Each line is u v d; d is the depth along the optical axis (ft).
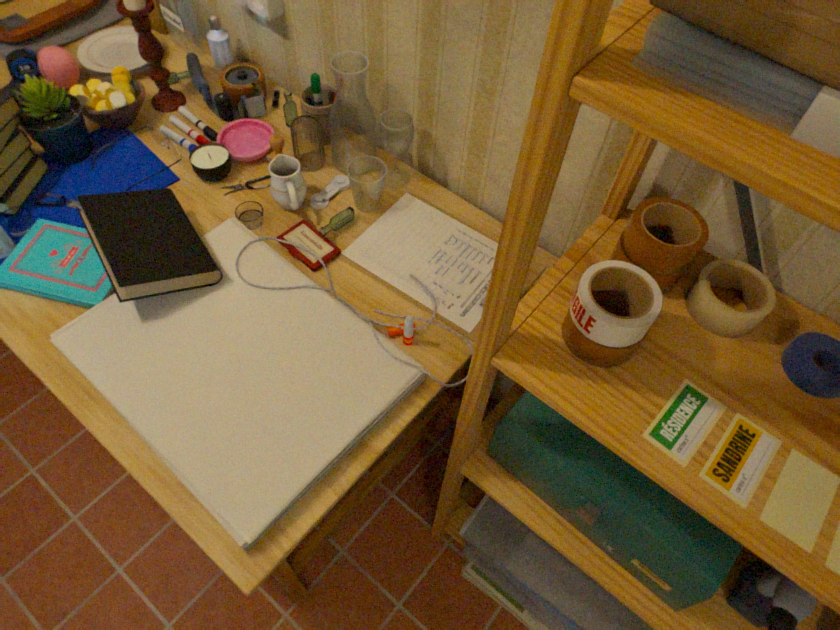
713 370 2.639
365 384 3.176
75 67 4.479
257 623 4.858
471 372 2.823
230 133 4.312
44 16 4.743
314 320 3.387
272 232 3.868
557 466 3.278
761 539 2.237
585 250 2.996
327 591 5.016
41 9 4.793
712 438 2.456
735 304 2.850
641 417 2.493
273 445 2.963
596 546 3.536
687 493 2.321
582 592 3.993
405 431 5.661
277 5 4.151
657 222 2.857
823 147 1.354
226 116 4.410
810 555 2.213
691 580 3.023
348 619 4.906
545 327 2.723
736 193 2.748
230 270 3.556
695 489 2.332
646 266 2.712
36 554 5.069
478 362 2.715
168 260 3.332
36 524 5.203
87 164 4.108
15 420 5.720
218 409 3.056
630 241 2.723
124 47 4.798
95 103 4.188
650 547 3.104
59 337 3.246
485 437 3.897
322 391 3.141
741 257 3.068
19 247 3.600
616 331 2.397
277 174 3.911
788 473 2.385
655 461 2.388
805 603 2.850
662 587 3.269
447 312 3.563
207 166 3.994
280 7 4.180
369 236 3.867
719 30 1.382
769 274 3.025
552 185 1.885
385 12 3.600
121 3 3.942
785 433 2.485
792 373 2.607
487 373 2.766
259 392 3.120
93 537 5.166
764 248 2.952
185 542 5.178
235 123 4.307
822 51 1.268
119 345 3.236
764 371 2.649
